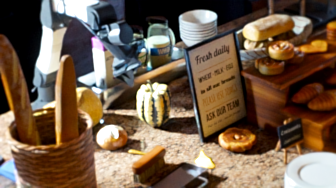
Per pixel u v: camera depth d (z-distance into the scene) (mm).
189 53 2383
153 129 2561
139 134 2537
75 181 2052
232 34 2494
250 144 2386
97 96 2611
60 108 1939
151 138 2508
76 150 2020
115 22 2341
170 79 2878
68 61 1881
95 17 2338
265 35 2619
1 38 2028
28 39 4282
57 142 2017
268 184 2221
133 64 2398
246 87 2594
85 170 2068
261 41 2643
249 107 2529
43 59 2675
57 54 2657
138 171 2247
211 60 2447
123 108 2711
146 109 2507
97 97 2602
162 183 2258
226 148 2387
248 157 2363
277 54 2428
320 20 3280
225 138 2409
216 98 2480
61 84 1902
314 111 2358
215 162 2350
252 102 2509
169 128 2561
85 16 2382
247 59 2567
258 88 2464
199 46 2398
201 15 3154
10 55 2036
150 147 2456
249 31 2630
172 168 2335
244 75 2460
